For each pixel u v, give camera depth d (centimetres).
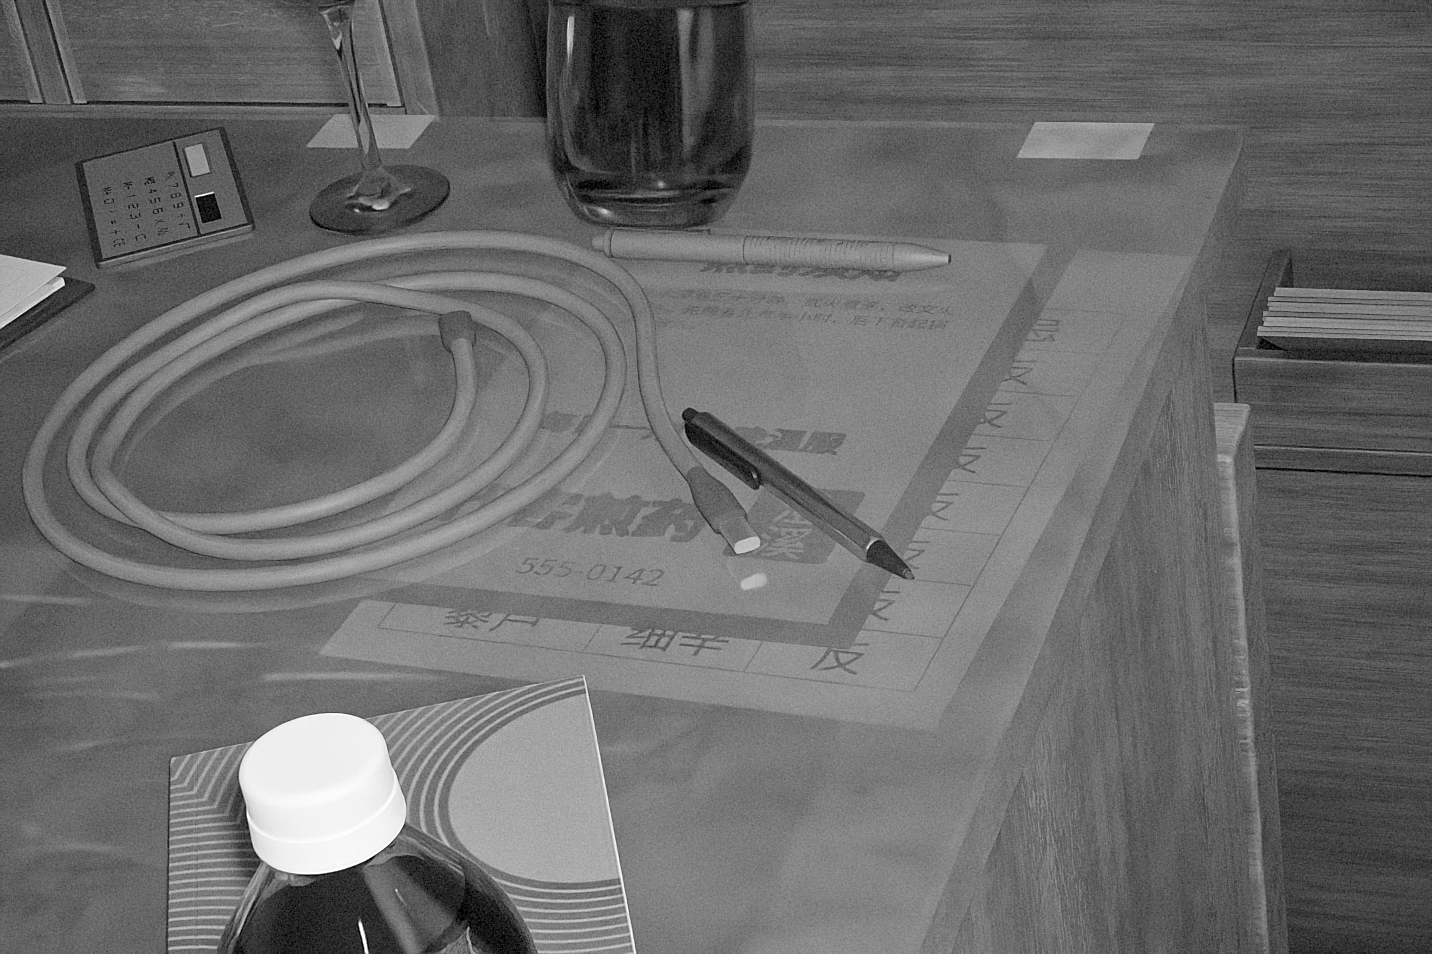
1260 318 190.1
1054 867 109.6
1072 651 110.5
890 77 198.9
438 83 193.4
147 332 122.0
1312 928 225.6
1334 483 204.9
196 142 137.1
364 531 107.5
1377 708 213.4
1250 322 189.9
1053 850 109.4
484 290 121.9
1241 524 135.9
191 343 120.8
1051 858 109.2
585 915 87.3
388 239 125.4
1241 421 135.6
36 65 201.2
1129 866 120.8
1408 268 194.8
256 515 109.2
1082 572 102.8
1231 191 122.7
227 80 197.3
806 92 201.4
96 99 201.3
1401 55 187.3
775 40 200.1
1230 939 140.9
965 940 99.2
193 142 137.1
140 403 117.6
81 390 119.0
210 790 94.7
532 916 87.6
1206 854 134.8
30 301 125.4
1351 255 195.5
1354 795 218.0
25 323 125.0
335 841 64.5
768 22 199.5
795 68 200.7
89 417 116.9
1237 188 123.8
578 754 93.6
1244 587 137.2
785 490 105.5
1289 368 186.0
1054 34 193.7
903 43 197.3
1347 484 204.6
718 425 109.3
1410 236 193.6
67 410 118.1
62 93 201.8
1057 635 100.1
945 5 195.0
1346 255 195.6
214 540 108.1
